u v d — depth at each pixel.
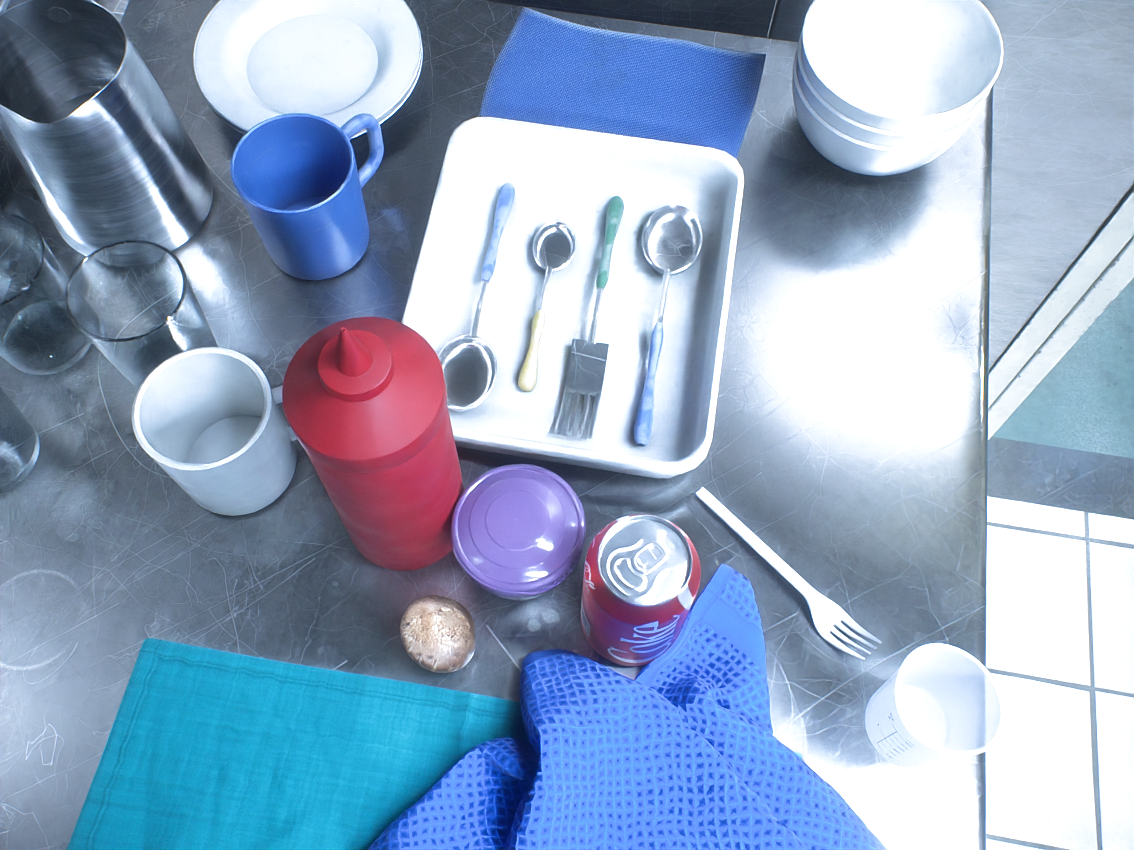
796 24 0.913
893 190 0.823
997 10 0.870
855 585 0.697
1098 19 0.863
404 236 0.804
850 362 0.763
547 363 0.759
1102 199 1.043
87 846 0.629
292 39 0.861
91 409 0.744
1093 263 1.123
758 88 0.860
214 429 0.732
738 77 0.865
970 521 0.715
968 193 0.822
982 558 0.706
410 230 0.806
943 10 0.796
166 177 0.749
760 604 0.691
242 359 0.660
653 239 0.796
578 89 0.859
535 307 0.777
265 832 0.632
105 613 0.686
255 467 0.660
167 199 0.760
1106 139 0.974
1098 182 1.024
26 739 0.655
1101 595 1.604
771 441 0.738
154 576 0.696
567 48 0.876
